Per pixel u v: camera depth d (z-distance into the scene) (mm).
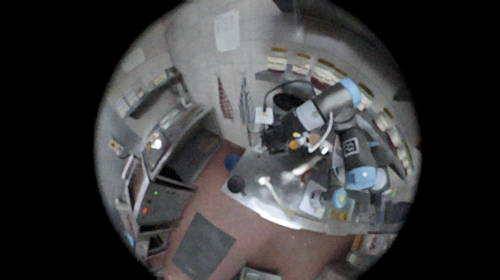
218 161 1492
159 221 437
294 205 421
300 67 232
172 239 572
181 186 901
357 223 256
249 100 605
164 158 535
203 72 541
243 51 325
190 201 1076
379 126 124
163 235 453
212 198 1157
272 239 858
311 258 557
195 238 732
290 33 163
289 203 429
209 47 316
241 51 327
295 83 213
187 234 735
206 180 1300
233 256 663
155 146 591
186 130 700
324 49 160
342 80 83
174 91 645
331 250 546
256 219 1035
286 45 229
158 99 586
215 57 393
